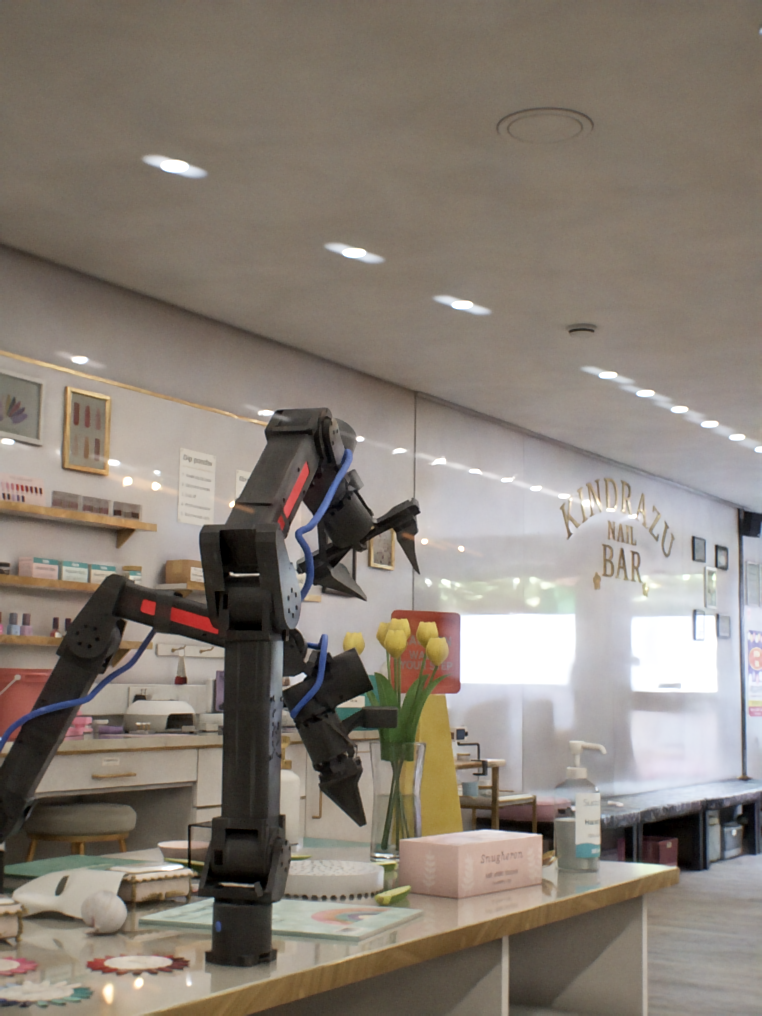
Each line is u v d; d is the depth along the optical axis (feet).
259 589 4.910
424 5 9.810
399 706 7.802
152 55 10.649
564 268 15.882
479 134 12.078
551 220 14.265
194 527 17.660
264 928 4.763
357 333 18.930
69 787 13.332
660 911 22.739
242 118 11.808
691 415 24.223
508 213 14.073
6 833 6.075
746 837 34.289
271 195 13.652
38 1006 4.083
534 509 25.945
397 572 21.828
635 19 9.971
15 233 14.916
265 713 4.873
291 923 5.462
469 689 23.509
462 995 6.186
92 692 6.181
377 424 21.564
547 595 26.215
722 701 34.088
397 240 14.971
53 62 10.793
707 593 33.416
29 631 14.935
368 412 21.366
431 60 10.668
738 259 15.463
